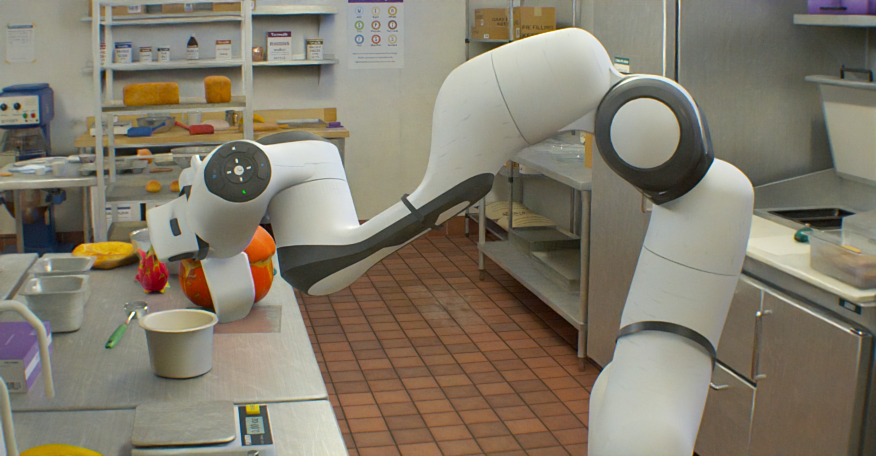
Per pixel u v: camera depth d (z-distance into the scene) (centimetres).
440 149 108.7
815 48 372.2
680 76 362.1
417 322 564.1
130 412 180.2
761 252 302.1
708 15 360.7
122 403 184.6
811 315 271.7
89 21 717.5
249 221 112.0
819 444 266.8
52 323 226.5
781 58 369.7
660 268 105.3
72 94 723.4
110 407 183.4
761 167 375.0
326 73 761.0
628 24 389.6
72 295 226.4
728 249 103.5
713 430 331.9
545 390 455.4
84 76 723.4
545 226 650.3
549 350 512.5
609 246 420.1
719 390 327.6
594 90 105.5
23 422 172.6
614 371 107.2
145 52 710.0
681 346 104.5
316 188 113.4
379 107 773.6
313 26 753.3
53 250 710.6
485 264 702.7
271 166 109.2
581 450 386.9
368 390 456.4
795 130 375.7
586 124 107.9
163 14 699.8
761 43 366.9
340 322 564.5
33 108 652.4
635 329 106.0
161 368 199.2
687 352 104.6
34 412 177.8
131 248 303.3
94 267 290.0
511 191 673.7
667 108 97.5
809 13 349.4
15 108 647.0
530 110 105.9
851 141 354.2
